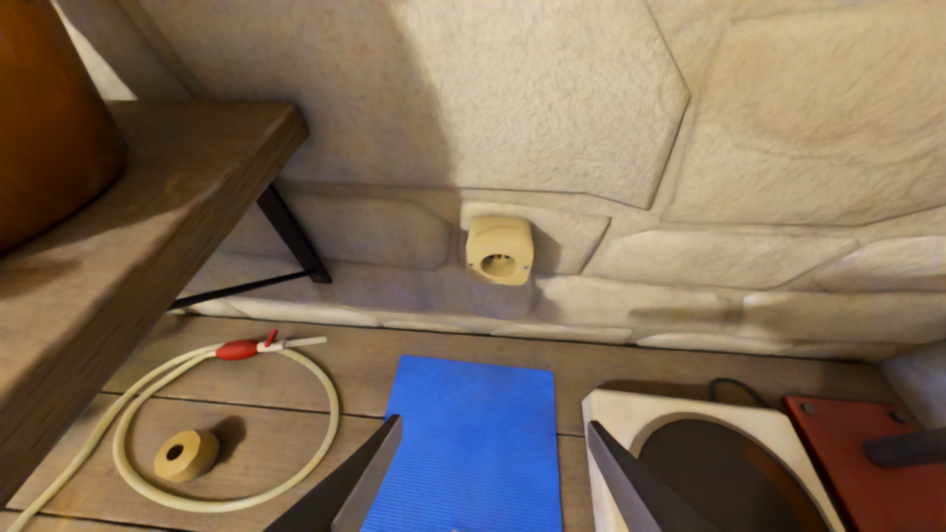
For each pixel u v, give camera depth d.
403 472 0.406
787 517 0.317
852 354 0.489
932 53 0.190
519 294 0.442
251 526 0.379
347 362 0.509
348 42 0.212
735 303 0.423
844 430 0.414
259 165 0.206
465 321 0.533
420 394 0.469
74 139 0.149
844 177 0.258
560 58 0.209
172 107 0.239
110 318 0.129
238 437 0.442
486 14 0.194
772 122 0.229
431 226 0.346
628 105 0.228
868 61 0.196
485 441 0.427
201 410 0.467
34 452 0.109
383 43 0.210
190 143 0.203
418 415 0.450
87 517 0.391
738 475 0.341
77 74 0.152
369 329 0.547
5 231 0.136
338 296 0.494
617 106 0.229
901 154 0.239
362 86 0.234
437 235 0.355
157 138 0.209
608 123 0.239
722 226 0.320
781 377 0.478
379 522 0.375
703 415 0.386
